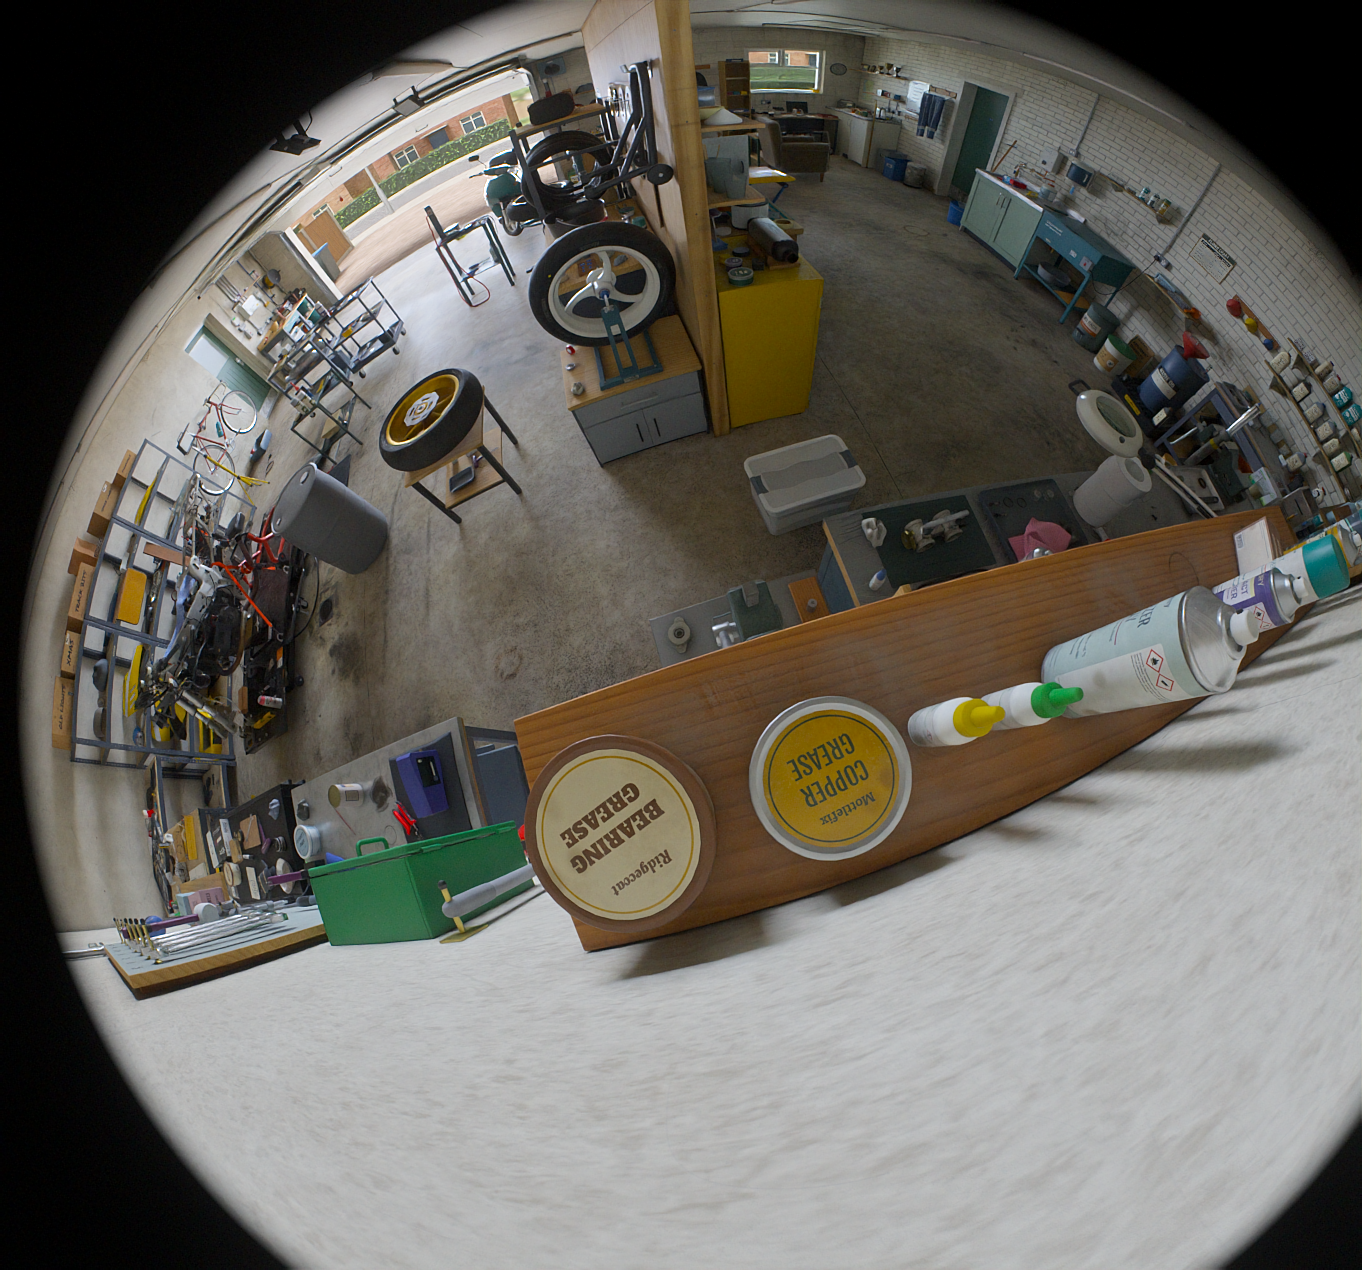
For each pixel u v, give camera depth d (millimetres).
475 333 2388
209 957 190
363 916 417
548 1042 164
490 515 2097
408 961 325
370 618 2032
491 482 1935
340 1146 52
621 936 298
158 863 868
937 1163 60
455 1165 67
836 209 2620
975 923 178
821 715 280
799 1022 149
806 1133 86
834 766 276
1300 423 947
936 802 309
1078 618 328
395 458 1405
